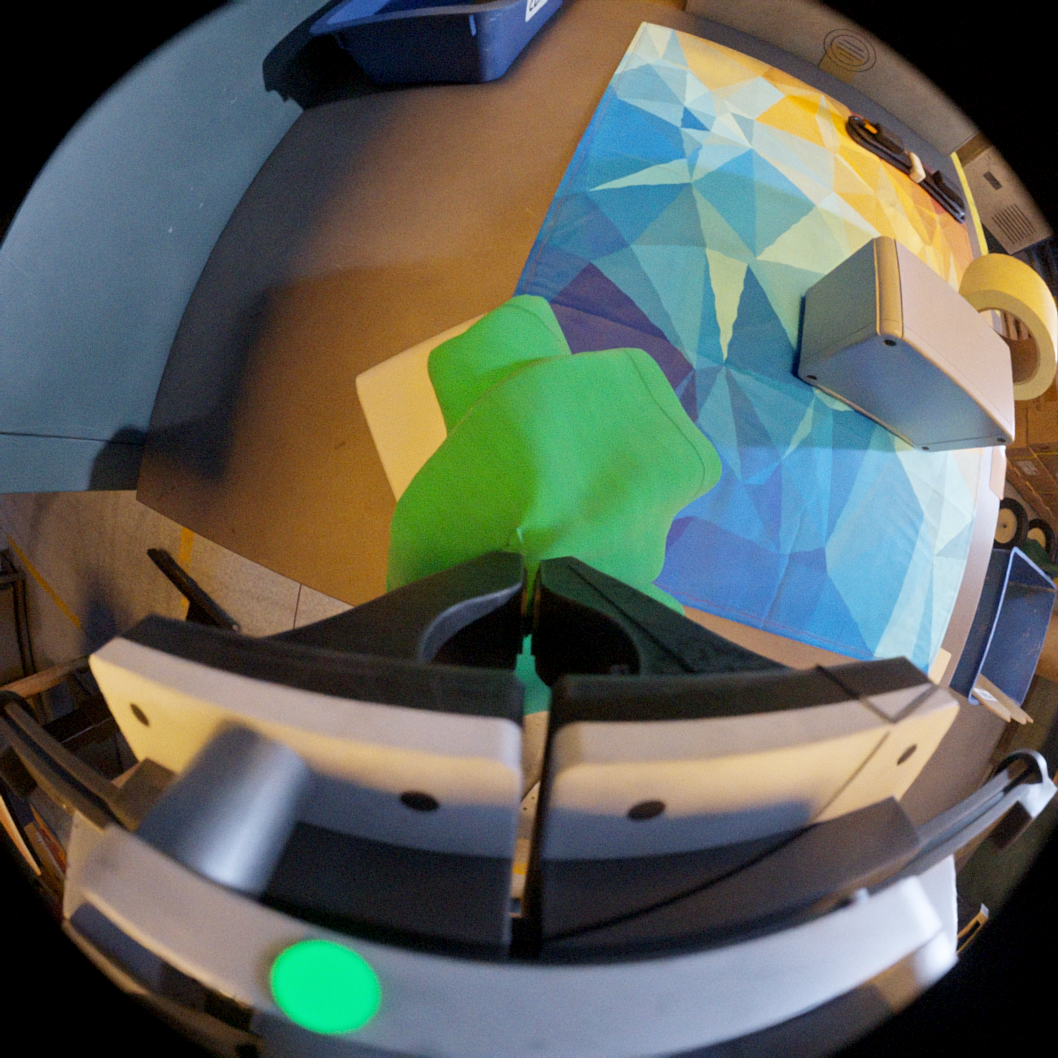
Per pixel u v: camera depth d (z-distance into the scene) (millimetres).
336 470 250
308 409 247
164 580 1220
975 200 613
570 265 230
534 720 681
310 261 238
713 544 240
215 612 1139
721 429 234
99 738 663
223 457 254
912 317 124
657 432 140
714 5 152
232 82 130
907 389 163
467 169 226
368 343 242
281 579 1184
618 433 131
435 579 77
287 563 257
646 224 222
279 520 255
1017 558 478
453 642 67
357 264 237
